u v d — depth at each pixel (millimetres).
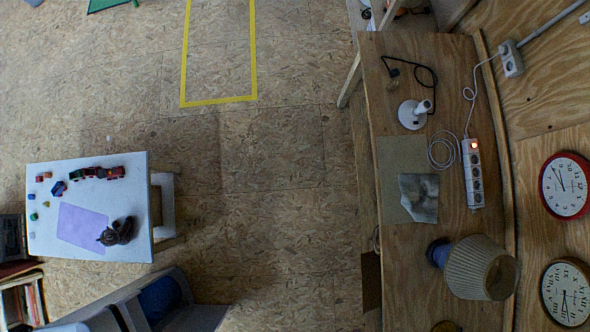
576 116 620
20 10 2159
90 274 1823
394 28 1368
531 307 787
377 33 1087
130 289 1329
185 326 1410
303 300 1800
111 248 1304
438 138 1032
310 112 1953
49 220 1323
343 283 1811
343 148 1920
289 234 1856
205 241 1854
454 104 1048
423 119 1024
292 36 2026
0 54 2094
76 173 1328
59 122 1976
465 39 1085
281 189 1892
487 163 1018
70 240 1307
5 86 2041
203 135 1942
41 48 2077
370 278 1293
